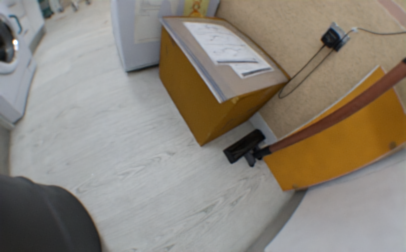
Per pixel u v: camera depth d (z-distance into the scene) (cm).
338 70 30.8
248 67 39.5
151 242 39.1
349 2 14.2
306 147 47.7
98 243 30.4
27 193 12.9
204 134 54.8
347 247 11.2
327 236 20.1
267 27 47.0
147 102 67.8
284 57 47.8
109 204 41.4
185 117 65.1
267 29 47.5
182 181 55.3
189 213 49.0
